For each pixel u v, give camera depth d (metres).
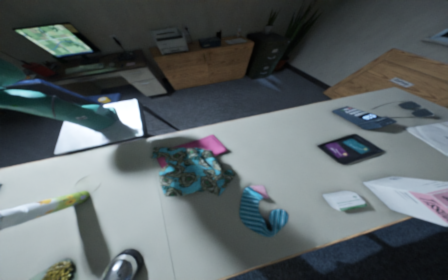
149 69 1.417
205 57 1.554
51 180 0.412
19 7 1.013
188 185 0.346
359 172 0.377
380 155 0.405
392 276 0.784
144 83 1.526
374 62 1.161
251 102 1.815
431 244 0.860
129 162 0.436
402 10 1.028
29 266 0.291
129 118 0.532
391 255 0.838
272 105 1.755
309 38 1.747
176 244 0.301
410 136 0.440
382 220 0.308
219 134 0.488
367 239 0.891
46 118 1.837
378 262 0.823
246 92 1.959
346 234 0.296
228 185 0.374
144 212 0.344
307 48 1.836
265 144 0.451
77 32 1.115
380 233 0.906
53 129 1.696
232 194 0.359
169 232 0.315
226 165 0.412
